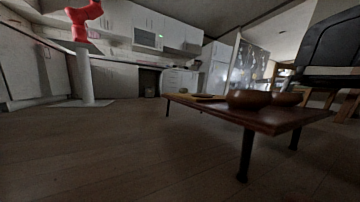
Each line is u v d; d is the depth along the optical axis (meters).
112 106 1.030
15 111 0.700
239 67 2.622
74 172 0.247
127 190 0.212
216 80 2.289
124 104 1.174
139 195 0.203
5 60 0.645
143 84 2.276
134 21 1.642
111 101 1.276
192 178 0.248
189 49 2.188
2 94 0.626
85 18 0.906
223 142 0.429
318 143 0.466
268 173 0.276
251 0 1.545
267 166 0.302
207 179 0.248
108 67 1.471
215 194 0.213
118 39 1.775
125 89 1.647
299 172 0.286
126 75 1.598
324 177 0.273
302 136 0.535
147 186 0.222
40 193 0.197
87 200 0.190
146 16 1.693
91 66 1.386
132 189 0.214
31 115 0.636
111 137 0.421
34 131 0.437
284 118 0.192
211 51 2.083
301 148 0.414
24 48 0.761
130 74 1.619
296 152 0.384
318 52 0.484
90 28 1.470
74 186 0.214
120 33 1.607
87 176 0.239
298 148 0.413
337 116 0.842
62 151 0.320
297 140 0.389
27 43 0.784
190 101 0.378
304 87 1.025
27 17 1.291
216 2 1.613
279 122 0.163
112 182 0.227
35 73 0.844
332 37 0.443
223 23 2.107
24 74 0.757
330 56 0.458
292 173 0.281
